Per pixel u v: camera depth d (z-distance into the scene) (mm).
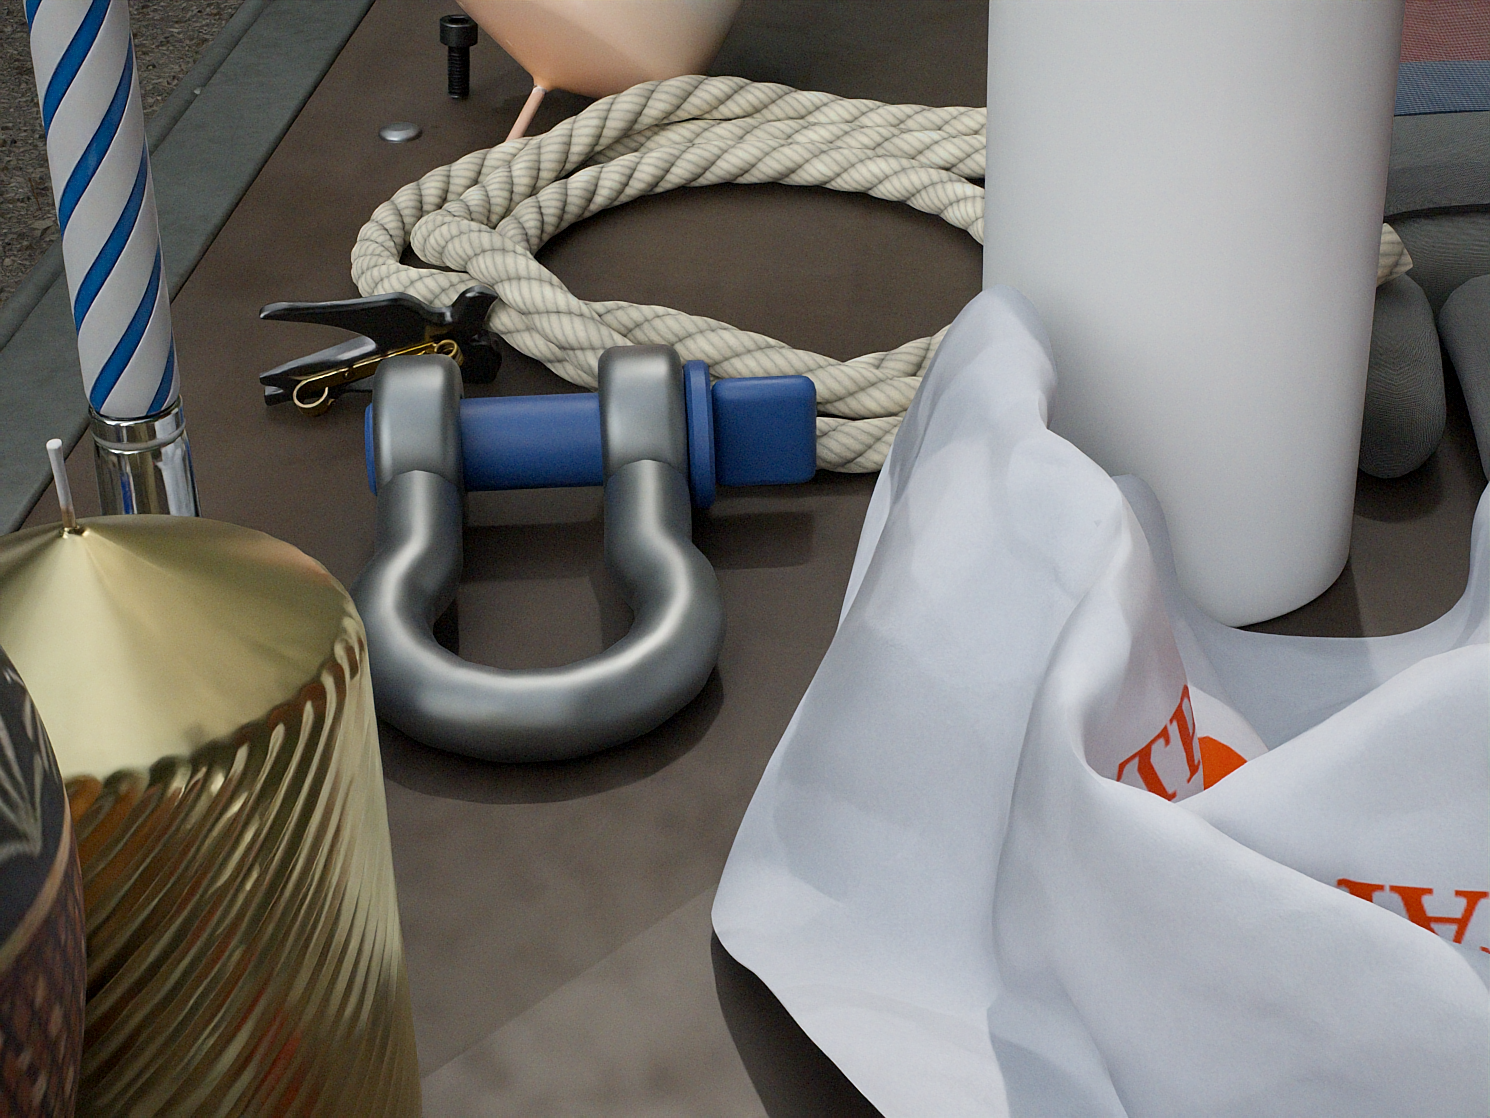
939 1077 387
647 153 679
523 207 653
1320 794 365
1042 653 415
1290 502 498
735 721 486
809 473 544
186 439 433
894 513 451
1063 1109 390
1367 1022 355
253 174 701
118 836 331
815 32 783
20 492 559
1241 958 361
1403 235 591
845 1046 388
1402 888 367
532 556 536
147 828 332
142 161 408
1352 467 511
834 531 542
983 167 680
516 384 599
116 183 405
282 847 345
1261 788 371
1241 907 358
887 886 424
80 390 598
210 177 698
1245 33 449
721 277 644
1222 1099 375
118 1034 345
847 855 429
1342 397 496
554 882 447
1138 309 476
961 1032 401
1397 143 620
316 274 649
